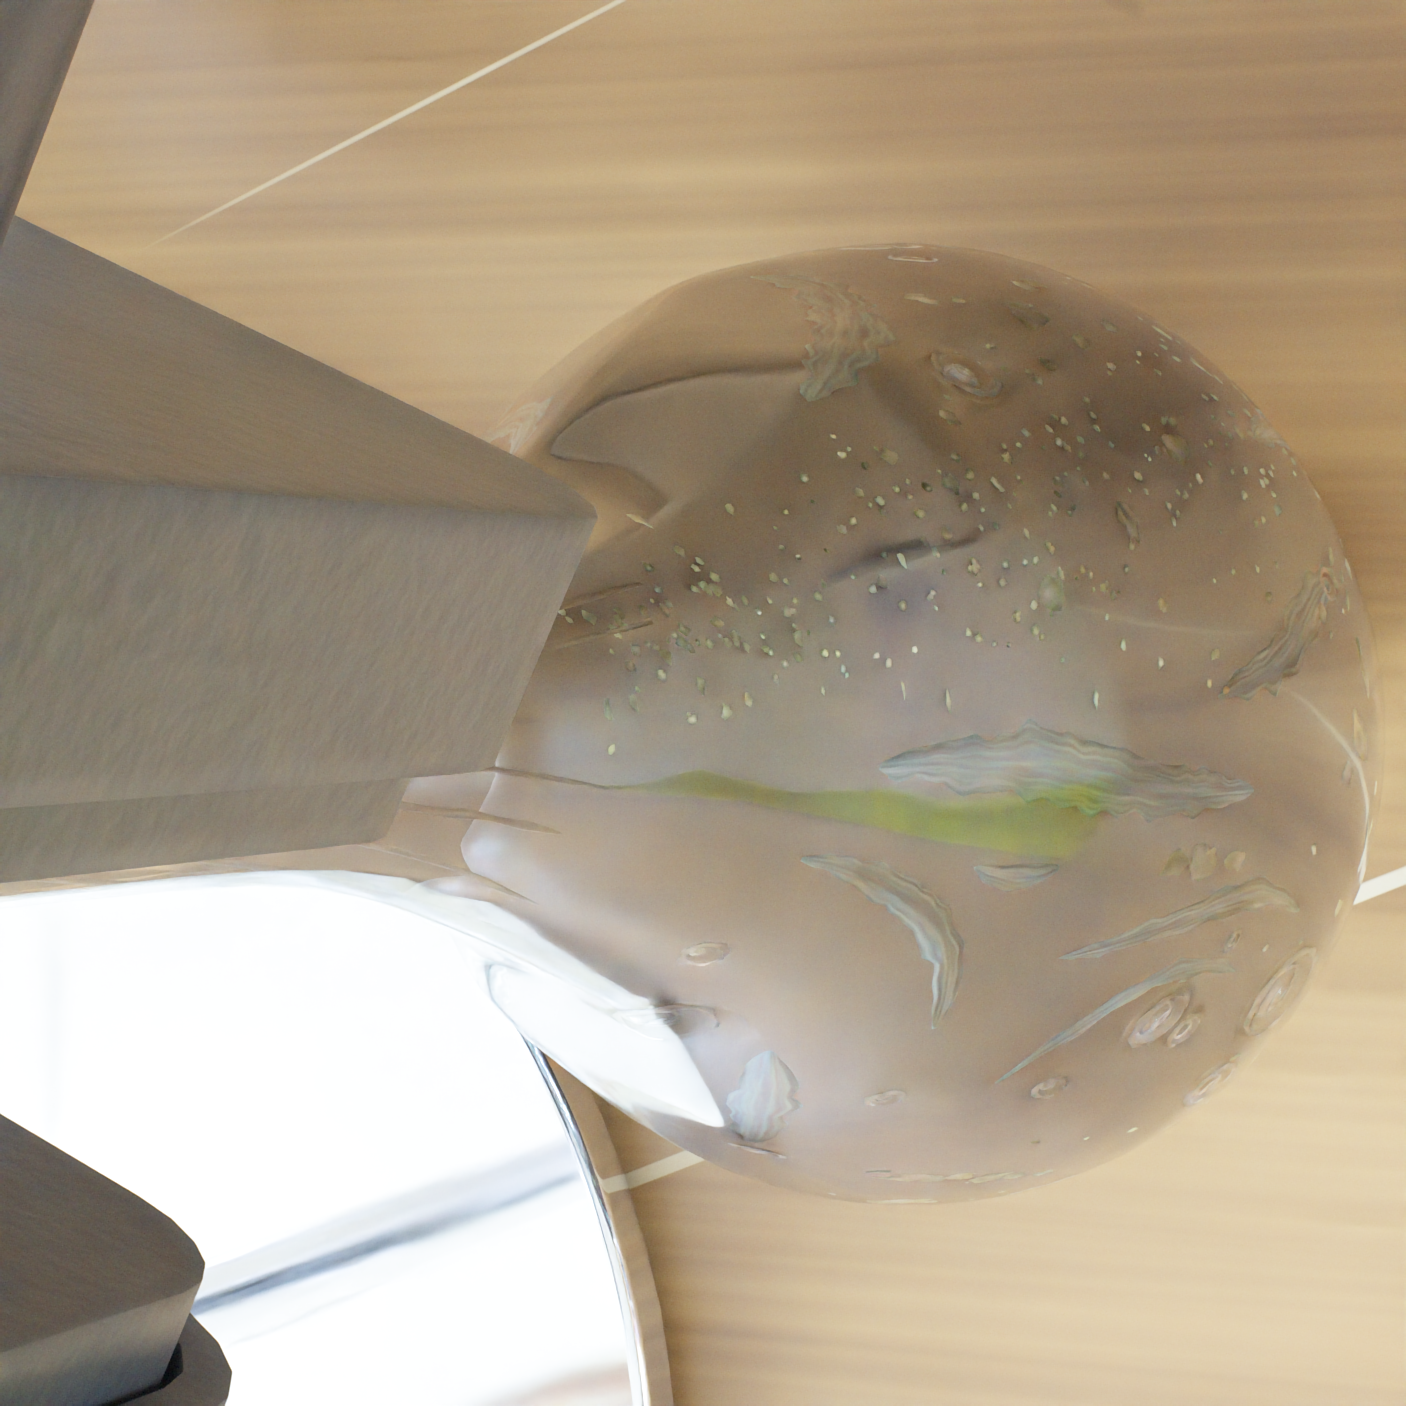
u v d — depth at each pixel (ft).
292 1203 0.625
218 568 0.176
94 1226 0.229
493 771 0.344
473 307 0.629
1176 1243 0.589
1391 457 0.574
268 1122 0.626
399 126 0.633
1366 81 0.574
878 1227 0.607
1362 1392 0.579
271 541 0.180
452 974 0.613
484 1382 0.613
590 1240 0.605
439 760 0.211
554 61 0.623
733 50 0.611
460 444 0.223
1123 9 0.588
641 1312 0.606
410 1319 0.617
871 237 0.604
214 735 0.184
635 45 0.617
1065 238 0.592
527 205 0.625
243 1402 0.629
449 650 0.205
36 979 0.641
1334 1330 0.581
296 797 0.206
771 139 0.609
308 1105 0.623
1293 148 0.579
